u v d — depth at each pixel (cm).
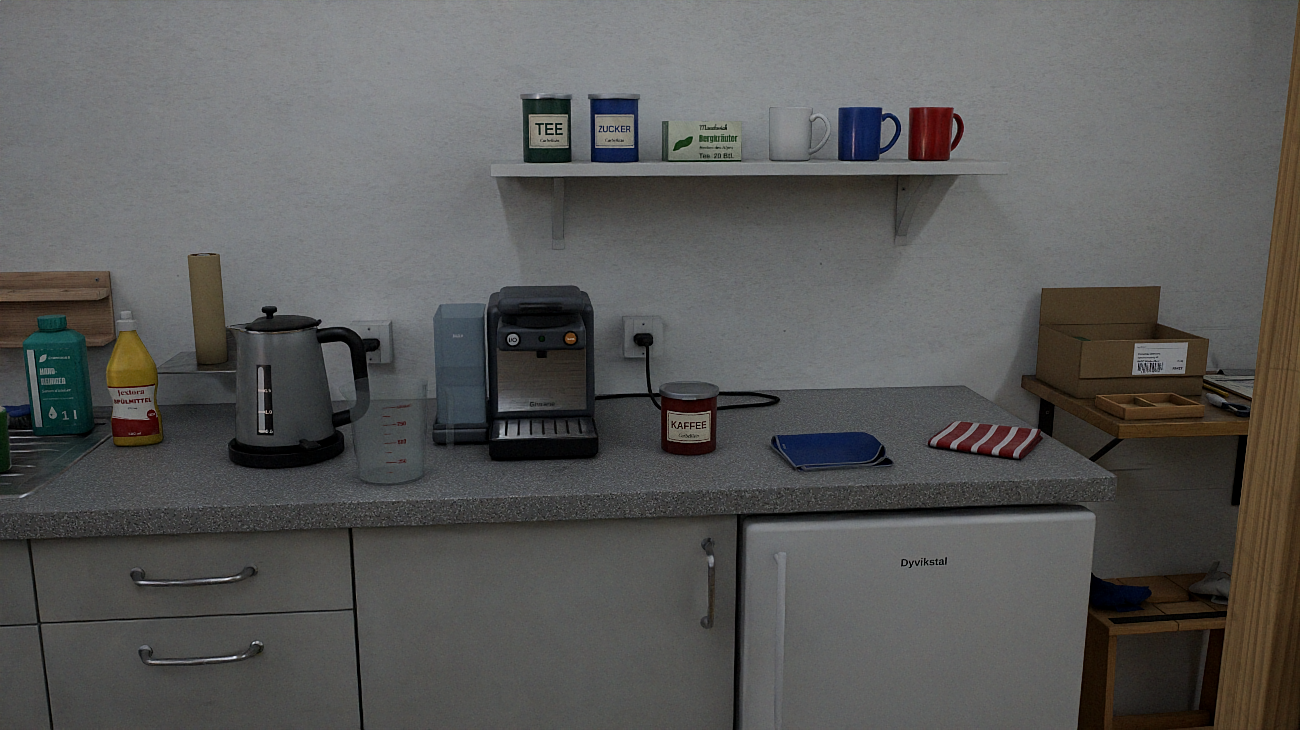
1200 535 246.5
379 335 214.0
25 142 205.3
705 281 223.4
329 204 213.0
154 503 160.9
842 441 186.9
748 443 191.0
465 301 219.4
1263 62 225.6
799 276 225.2
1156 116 225.7
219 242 212.4
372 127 210.8
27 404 202.7
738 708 182.2
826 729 177.4
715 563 173.7
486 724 175.5
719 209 220.7
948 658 177.0
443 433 188.8
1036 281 230.4
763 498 168.0
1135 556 245.9
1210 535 246.7
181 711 170.0
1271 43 224.9
